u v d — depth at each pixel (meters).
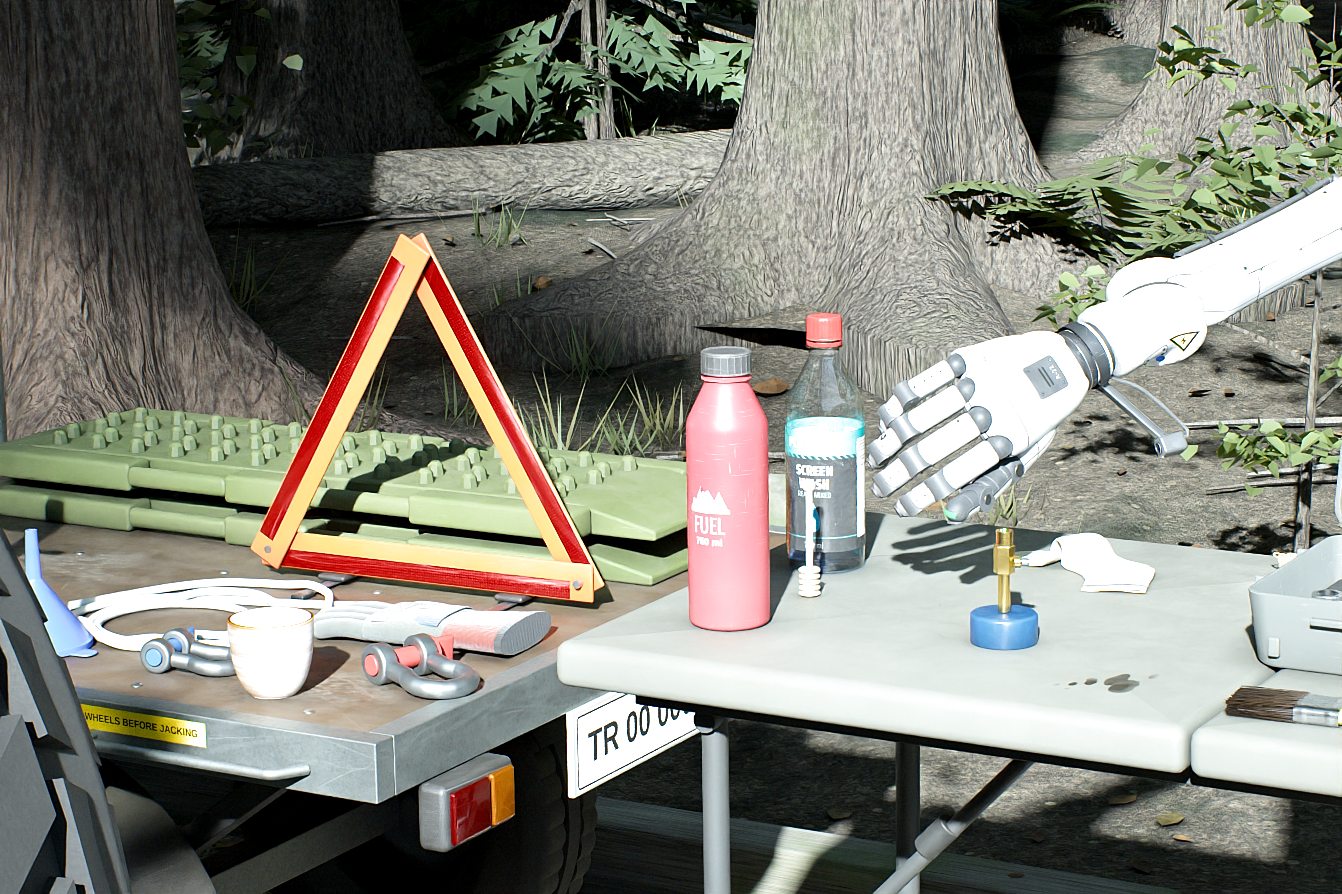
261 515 3.890
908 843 3.365
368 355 3.606
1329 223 3.122
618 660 2.910
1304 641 2.797
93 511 3.985
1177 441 3.061
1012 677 2.804
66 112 6.812
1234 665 2.830
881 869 4.262
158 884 3.373
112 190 6.894
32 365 6.782
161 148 6.967
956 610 3.027
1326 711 2.644
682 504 3.759
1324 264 3.135
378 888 4.334
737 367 2.929
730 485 2.934
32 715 1.098
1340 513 3.019
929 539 3.304
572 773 3.398
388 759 3.108
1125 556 3.221
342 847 4.016
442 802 3.148
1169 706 2.711
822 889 4.310
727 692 2.858
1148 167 5.210
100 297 6.864
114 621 3.550
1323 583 2.980
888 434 2.976
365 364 3.610
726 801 2.998
